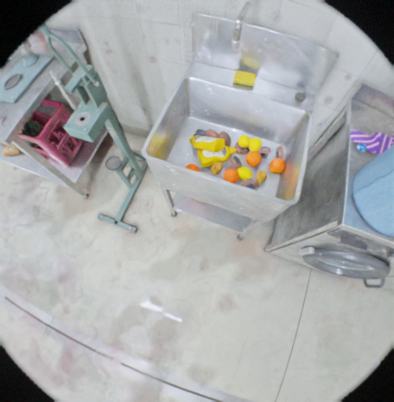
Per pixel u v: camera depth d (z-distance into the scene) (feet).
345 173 2.395
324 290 4.670
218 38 2.634
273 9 2.132
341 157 2.850
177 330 4.399
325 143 3.603
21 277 4.670
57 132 4.847
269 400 3.917
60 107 3.962
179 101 3.116
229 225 4.502
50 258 4.842
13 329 4.252
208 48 2.822
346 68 2.428
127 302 4.568
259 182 3.256
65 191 5.410
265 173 3.233
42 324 4.344
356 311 4.499
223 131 3.482
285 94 2.891
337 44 2.201
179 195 4.714
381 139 2.515
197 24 2.536
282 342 4.318
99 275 4.745
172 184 3.052
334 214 2.596
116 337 4.324
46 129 3.848
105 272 4.769
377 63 2.140
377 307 4.510
